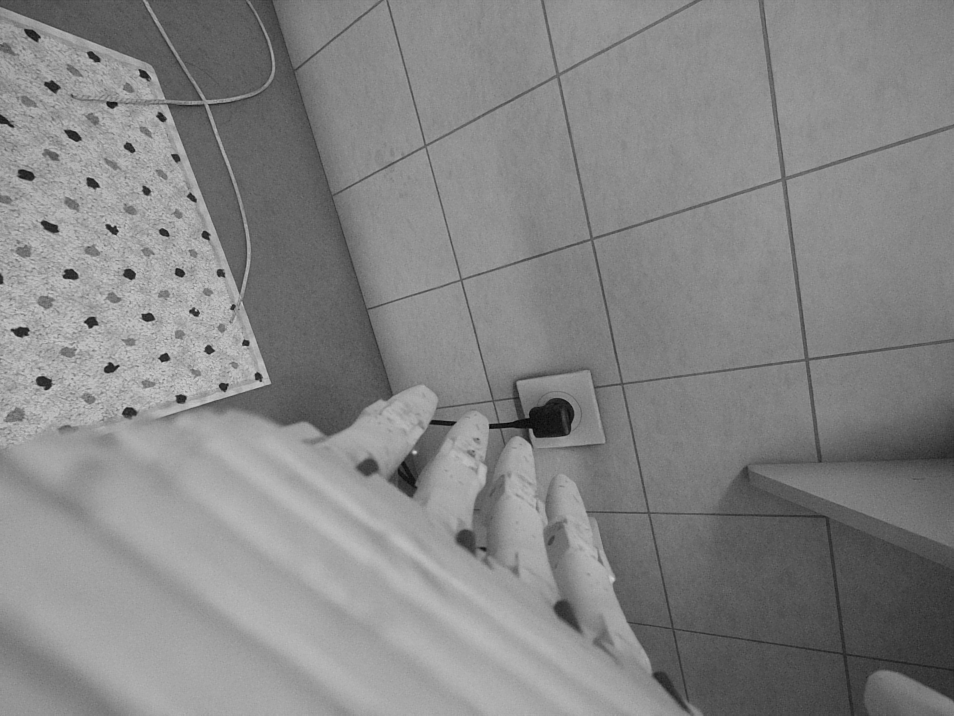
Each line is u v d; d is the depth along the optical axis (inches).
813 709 15.28
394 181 17.24
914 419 11.76
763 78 11.26
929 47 9.81
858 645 14.01
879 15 10.03
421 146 16.28
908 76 10.08
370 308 19.65
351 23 16.21
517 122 14.43
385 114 16.60
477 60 14.47
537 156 14.43
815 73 10.79
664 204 13.10
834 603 13.99
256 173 15.38
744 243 12.44
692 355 13.91
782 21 10.80
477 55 14.43
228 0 15.55
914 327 11.24
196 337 12.28
